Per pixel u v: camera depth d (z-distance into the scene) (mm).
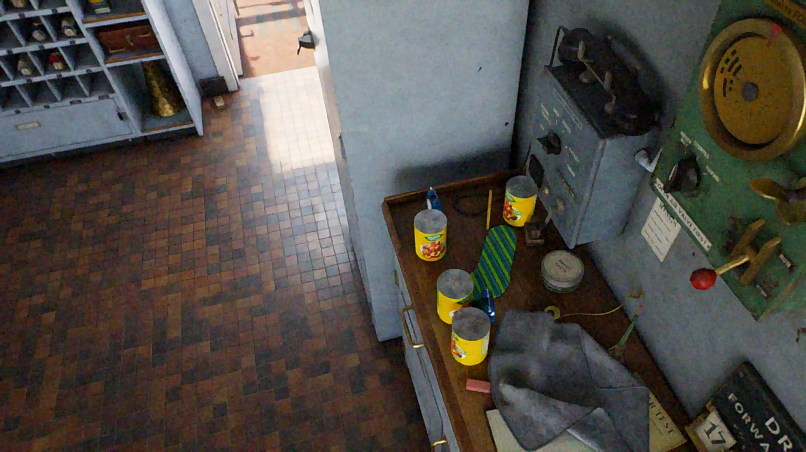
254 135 3040
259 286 2388
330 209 2667
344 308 2303
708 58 632
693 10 812
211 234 2587
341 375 2111
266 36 3693
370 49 1242
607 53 935
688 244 947
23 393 2105
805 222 573
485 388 1099
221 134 3053
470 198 1450
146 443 1968
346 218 2627
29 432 2008
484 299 1175
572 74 1039
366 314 2282
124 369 2155
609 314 1213
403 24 1219
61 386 2118
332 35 1193
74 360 2187
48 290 2408
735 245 678
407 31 1234
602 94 997
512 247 1334
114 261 2500
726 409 926
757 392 843
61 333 2268
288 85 3331
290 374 2120
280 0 4001
